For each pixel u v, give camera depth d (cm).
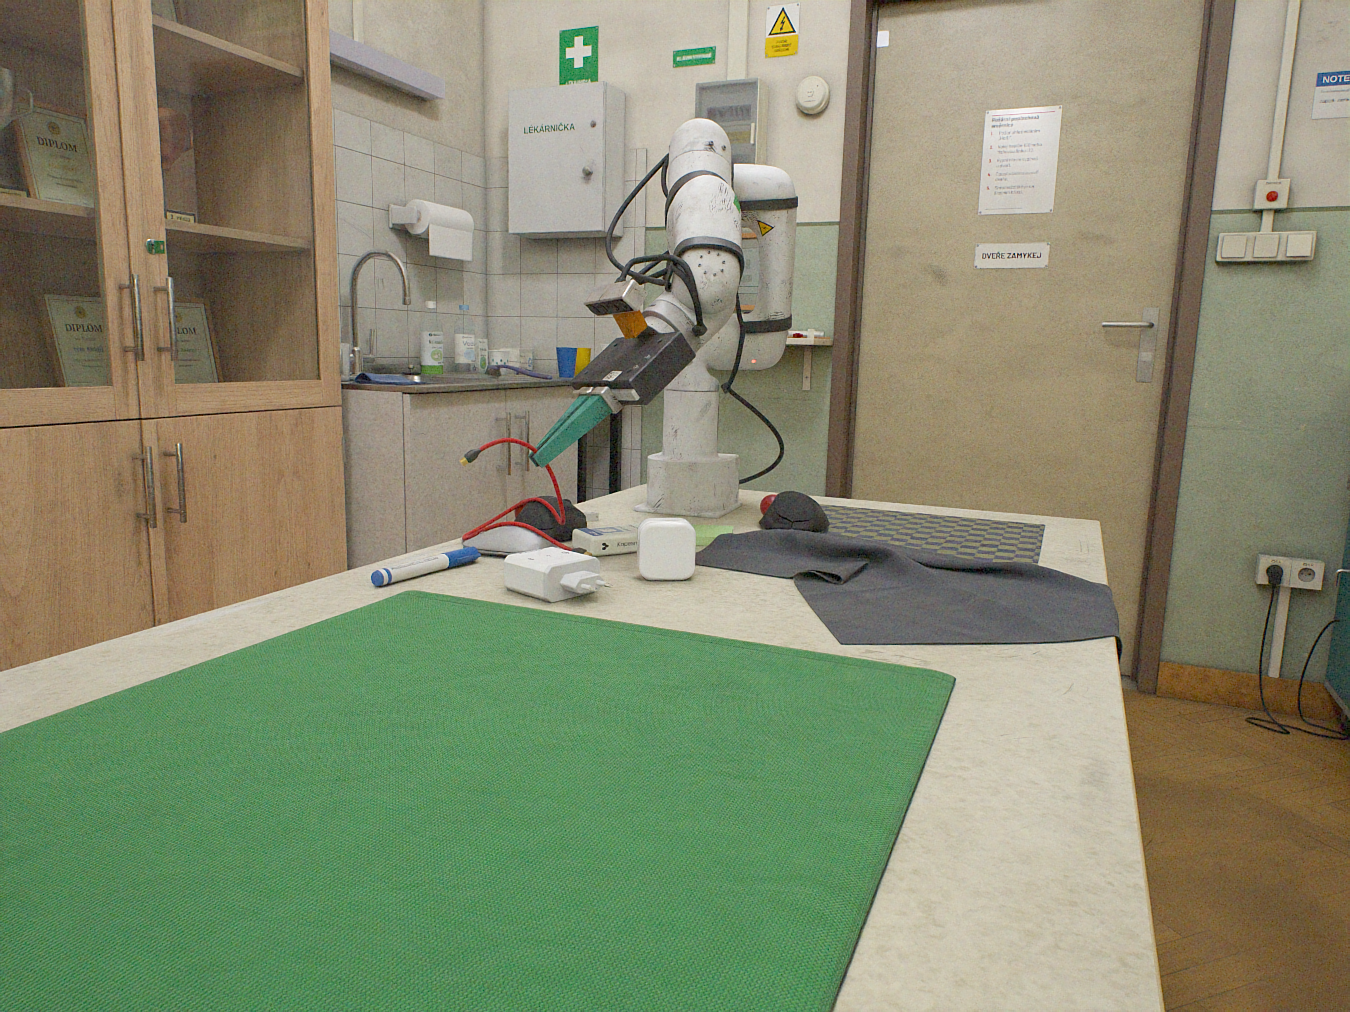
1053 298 274.3
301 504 207.6
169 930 36.1
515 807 46.4
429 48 298.9
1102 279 268.5
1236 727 244.6
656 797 47.8
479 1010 32.2
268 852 41.8
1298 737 239.1
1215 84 241.2
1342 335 238.7
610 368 104.2
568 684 63.4
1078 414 276.0
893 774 51.0
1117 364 270.0
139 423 169.8
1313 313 240.5
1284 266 241.5
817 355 293.6
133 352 167.5
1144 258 263.5
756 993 33.4
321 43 201.3
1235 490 253.1
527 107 304.1
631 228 311.7
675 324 104.1
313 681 62.7
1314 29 232.1
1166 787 209.3
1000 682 67.2
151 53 165.7
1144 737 236.7
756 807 47.0
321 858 41.4
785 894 39.5
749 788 49.0
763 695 62.2
